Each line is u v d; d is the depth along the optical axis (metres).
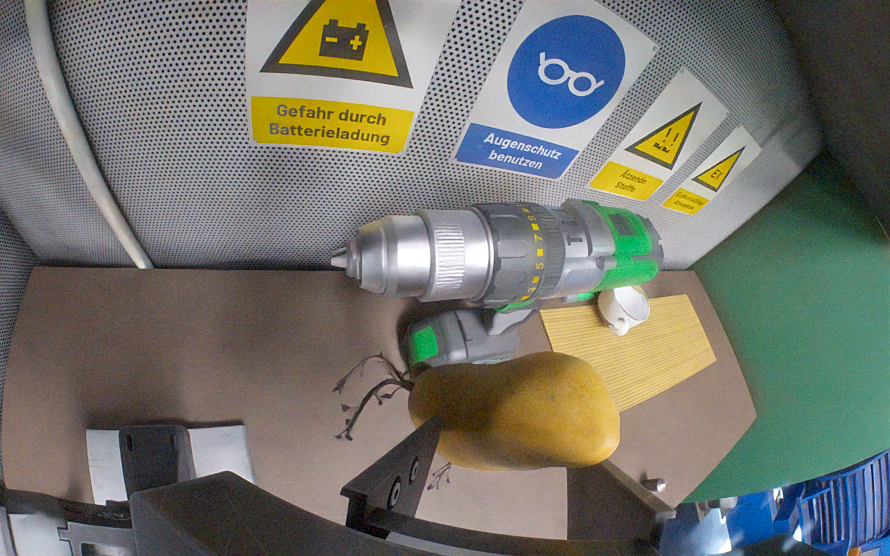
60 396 0.126
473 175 0.296
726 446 0.397
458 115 0.234
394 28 0.162
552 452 0.074
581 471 0.086
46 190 0.126
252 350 0.259
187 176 0.203
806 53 0.156
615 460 0.324
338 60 0.171
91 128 0.122
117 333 0.197
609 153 0.303
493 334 0.277
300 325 0.293
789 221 0.455
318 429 0.244
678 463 0.348
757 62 0.201
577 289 0.173
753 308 0.539
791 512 0.692
